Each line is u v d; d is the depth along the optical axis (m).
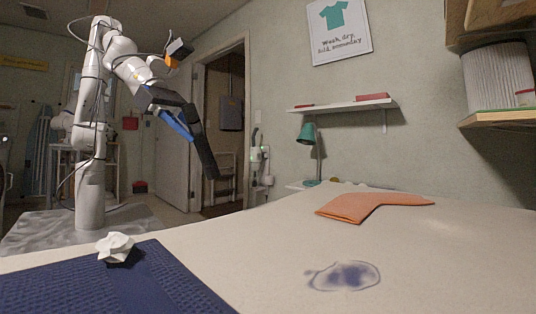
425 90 0.824
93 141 0.548
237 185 3.177
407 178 0.852
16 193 2.132
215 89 3.077
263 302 0.145
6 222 1.657
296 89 1.474
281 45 1.617
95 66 0.606
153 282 0.162
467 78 0.609
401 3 0.917
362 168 1.039
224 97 3.042
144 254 0.206
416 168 0.826
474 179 0.651
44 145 2.292
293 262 0.200
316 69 1.346
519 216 0.243
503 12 0.264
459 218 0.262
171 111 0.420
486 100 0.540
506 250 0.171
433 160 0.775
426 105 0.817
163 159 3.050
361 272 0.171
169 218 2.291
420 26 0.847
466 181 0.671
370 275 0.166
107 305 0.130
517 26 0.535
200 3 2.039
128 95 3.173
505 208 0.277
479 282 0.136
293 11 1.530
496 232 0.209
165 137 3.052
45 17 2.107
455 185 0.698
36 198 2.251
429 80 0.813
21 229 0.459
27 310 0.113
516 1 0.232
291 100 1.504
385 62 0.983
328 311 0.131
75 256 0.189
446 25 0.592
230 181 3.046
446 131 0.746
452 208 0.303
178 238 0.257
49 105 2.469
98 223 0.531
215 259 0.210
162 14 2.241
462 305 0.117
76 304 0.126
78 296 0.134
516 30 0.516
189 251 0.226
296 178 1.394
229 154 3.131
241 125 3.329
